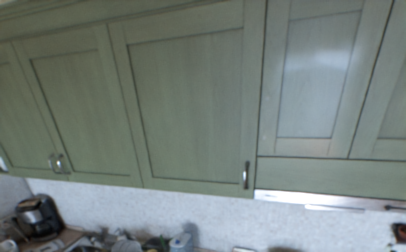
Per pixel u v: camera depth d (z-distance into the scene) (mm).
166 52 801
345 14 607
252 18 669
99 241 1900
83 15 837
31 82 1050
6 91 1137
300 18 635
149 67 847
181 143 967
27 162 1374
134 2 762
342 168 803
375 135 719
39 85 1045
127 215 1806
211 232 1604
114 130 1046
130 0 763
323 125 759
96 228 2037
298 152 823
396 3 563
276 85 737
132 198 1686
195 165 1001
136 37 801
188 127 920
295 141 807
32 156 1330
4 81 1108
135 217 1786
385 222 1167
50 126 1152
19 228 2028
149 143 1020
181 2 719
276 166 878
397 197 793
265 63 716
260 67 726
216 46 742
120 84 914
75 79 975
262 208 1366
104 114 1019
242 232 1511
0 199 1861
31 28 930
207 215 1535
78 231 2119
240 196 999
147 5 754
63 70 972
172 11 726
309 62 685
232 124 856
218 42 735
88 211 1945
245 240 1538
